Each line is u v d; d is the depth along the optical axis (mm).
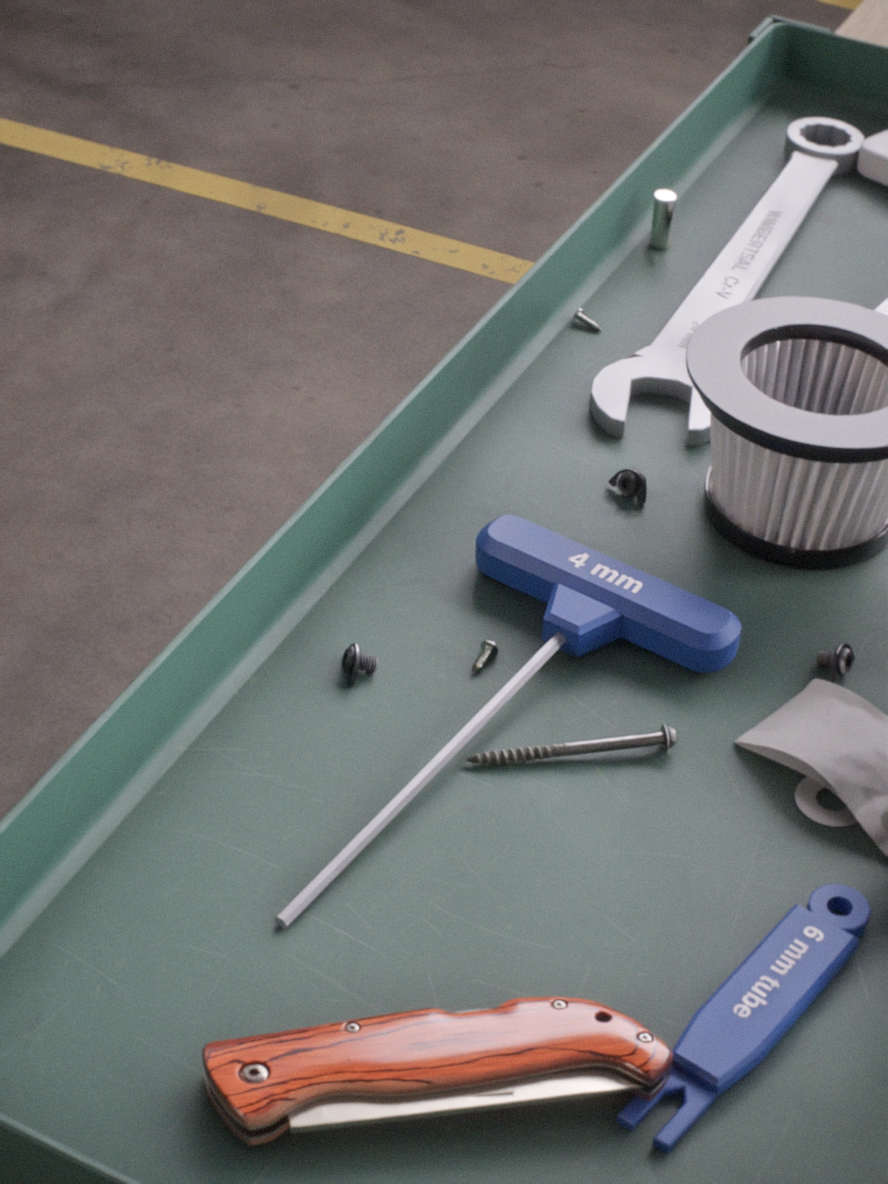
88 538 2032
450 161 2697
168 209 2569
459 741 631
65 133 2732
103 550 2018
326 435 2186
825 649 683
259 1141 514
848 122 1004
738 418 677
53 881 588
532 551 690
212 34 3004
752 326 723
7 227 2523
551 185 2654
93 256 2471
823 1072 544
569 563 686
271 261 2473
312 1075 521
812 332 729
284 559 673
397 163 2687
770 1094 538
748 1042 542
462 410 778
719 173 953
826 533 708
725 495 721
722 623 663
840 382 743
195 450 2157
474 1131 526
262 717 648
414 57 2958
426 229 2548
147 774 624
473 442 771
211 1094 525
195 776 626
